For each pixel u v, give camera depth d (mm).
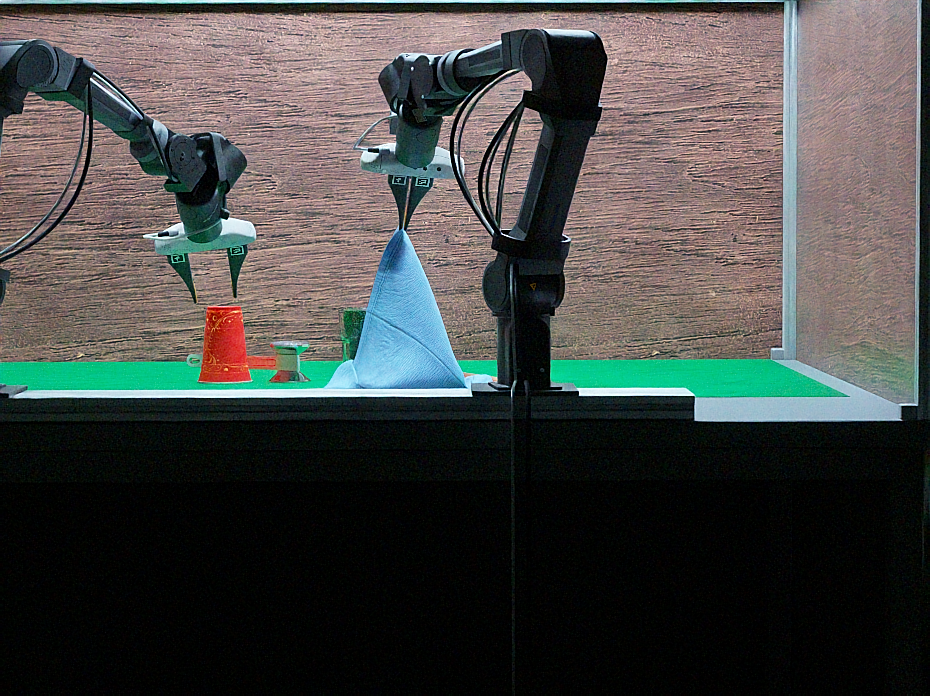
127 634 3992
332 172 3914
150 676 3996
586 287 3929
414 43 3903
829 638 4003
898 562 2830
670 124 3914
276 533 3984
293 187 3915
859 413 2901
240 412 2815
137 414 2813
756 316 3934
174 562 3986
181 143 3087
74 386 3376
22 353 3926
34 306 3922
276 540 3985
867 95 3245
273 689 4000
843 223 3445
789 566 3910
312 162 3913
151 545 3984
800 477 2823
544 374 2815
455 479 2819
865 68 3259
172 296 3923
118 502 3979
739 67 3910
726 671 4005
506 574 3992
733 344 3936
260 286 3924
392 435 2806
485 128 3912
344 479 2818
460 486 3983
